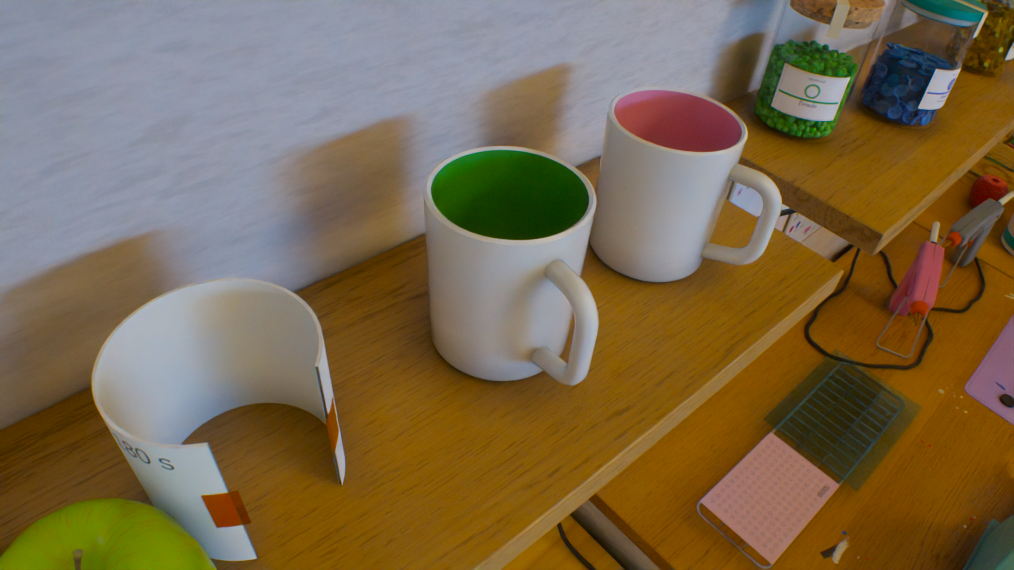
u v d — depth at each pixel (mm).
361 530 284
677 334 385
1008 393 1014
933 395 1004
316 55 316
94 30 244
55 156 259
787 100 550
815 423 951
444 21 355
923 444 932
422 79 368
